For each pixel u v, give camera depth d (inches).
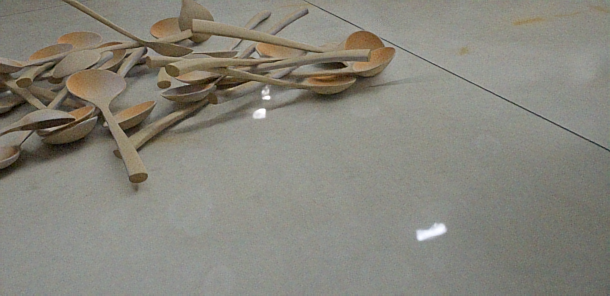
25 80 20.77
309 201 15.52
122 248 14.51
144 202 16.16
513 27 25.16
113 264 14.01
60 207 16.32
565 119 18.03
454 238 13.73
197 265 13.72
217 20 29.65
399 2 29.56
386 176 16.21
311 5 30.43
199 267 13.65
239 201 15.80
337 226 14.51
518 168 15.98
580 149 16.52
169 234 14.83
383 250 13.59
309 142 18.21
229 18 29.76
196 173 17.23
